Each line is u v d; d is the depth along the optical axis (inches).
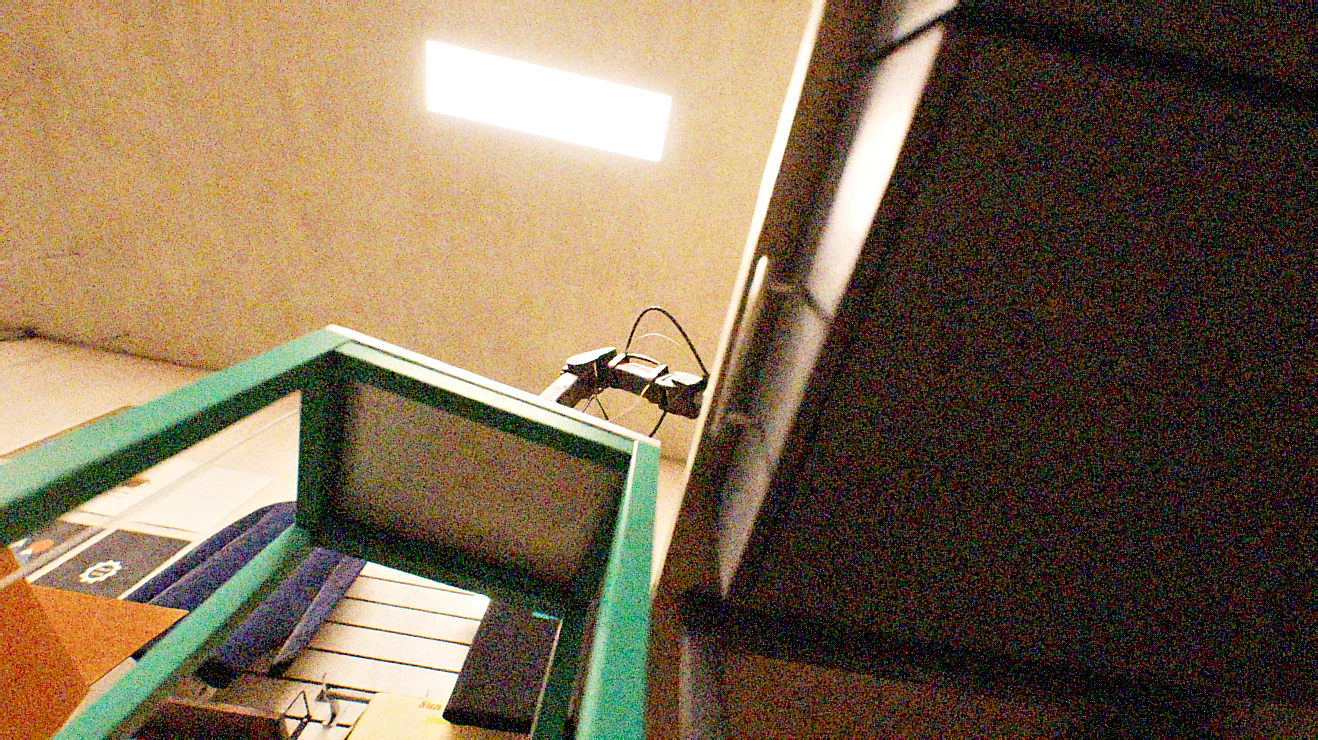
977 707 26.67
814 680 26.26
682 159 89.56
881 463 13.45
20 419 87.26
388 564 25.04
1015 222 10.47
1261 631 15.71
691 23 80.25
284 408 106.73
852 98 13.40
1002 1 8.80
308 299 105.47
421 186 93.82
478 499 24.50
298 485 22.89
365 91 86.93
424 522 25.38
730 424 19.20
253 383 15.98
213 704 47.68
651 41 81.62
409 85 86.19
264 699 54.25
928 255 10.87
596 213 94.59
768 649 22.30
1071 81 9.29
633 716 11.10
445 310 105.16
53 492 10.88
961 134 9.77
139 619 34.52
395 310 105.69
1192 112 9.42
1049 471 13.31
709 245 96.35
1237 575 14.69
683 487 21.29
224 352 112.37
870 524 14.45
